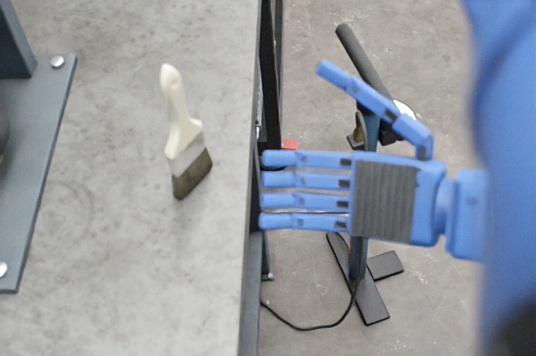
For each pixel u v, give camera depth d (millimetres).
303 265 1773
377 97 658
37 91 901
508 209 142
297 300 1718
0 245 770
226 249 762
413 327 1657
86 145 859
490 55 161
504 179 147
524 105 145
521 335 118
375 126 1283
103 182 825
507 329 123
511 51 156
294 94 2105
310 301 1714
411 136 657
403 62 2152
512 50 156
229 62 924
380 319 1663
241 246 763
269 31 1477
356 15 2286
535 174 135
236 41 946
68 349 707
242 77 907
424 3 2299
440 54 2161
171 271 751
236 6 987
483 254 157
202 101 888
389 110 662
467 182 600
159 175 825
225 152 838
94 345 708
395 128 661
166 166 832
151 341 706
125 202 807
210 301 728
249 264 1555
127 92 906
